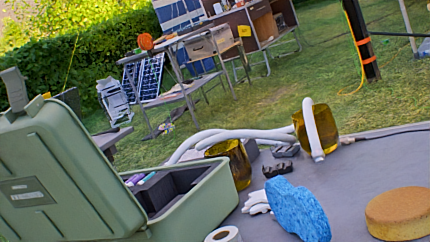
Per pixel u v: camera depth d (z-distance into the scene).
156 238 0.795
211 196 0.890
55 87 6.693
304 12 10.400
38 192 0.766
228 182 0.934
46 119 0.668
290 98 4.205
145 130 5.006
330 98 3.782
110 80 5.938
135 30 8.033
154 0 8.002
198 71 7.233
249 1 5.340
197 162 0.989
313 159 0.964
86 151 0.699
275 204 0.804
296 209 0.725
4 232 0.889
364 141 1.044
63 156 0.690
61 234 0.811
